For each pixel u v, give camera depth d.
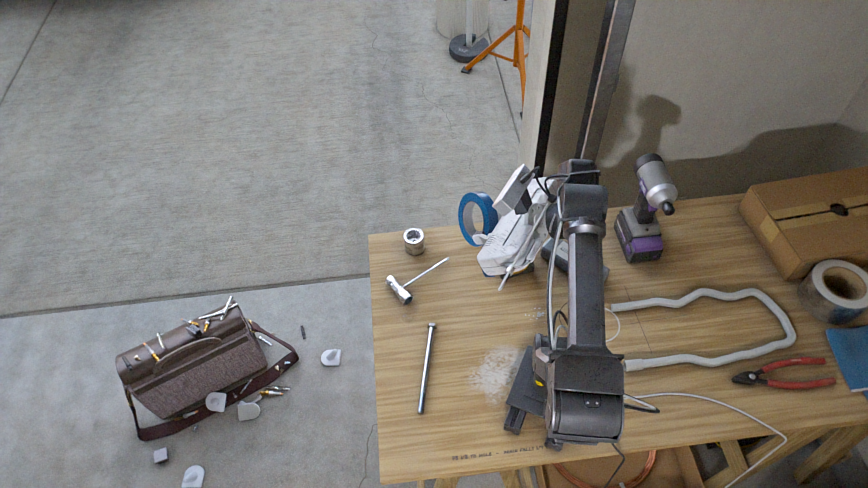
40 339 2.106
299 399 1.935
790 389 1.088
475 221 2.373
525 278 1.259
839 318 1.148
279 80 2.983
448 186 2.496
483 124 2.727
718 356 1.133
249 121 2.797
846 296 1.200
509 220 0.918
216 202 2.484
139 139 2.745
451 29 3.105
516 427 1.031
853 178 1.295
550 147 1.525
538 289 1.241
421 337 1.180
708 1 1.236
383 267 1.289
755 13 1.273
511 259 0.850
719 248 1.290
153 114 2.853
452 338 1.177
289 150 2.664
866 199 1.256
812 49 1.369
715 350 1.141
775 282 1.231
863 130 1.483
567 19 1.232
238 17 3.354
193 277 2.251
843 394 1.079
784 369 1.113
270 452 1.831
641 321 1.186
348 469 1.792
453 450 1.041
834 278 1.200
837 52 1.384
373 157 2.618
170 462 1.823
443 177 2.529
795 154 1.658
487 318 1.202
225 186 2.540
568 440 0.743
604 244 1.307
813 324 1.168
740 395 1.084
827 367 1.112
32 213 2.482
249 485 1.773
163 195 2.520
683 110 1.475
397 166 2.579
